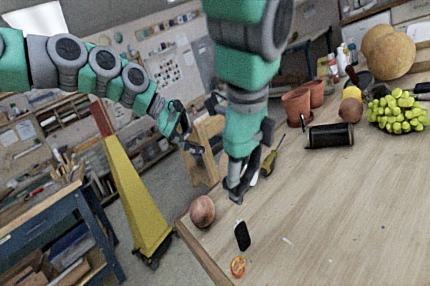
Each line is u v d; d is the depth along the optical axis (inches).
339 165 22.01
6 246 55.68
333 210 17.80
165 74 179.15
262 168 25.61
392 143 21.31
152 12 167.51
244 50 8.91
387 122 22.23
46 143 136.06
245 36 8.29
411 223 14.28
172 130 22.28
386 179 18.06
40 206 58.28
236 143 10.89
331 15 123.36
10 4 78.38
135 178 72.23
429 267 11.88
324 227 16.85
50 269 79.46
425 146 19.19
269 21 7.49
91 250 79.97
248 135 10.93
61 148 133.35
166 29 178.02
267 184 24.69
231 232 20.84
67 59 17.01
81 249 79.99
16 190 110.14
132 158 157.98
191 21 191.11
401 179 17.43
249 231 19.94
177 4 180.47
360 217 16.22
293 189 22.07
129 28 161.90
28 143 131.11
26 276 70.23
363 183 18.76
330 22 125.23
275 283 14.89
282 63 165.13
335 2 119.16
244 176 13.46
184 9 186.74
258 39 7.91
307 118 32.95
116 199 140.83
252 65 8.63
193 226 24.15
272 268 15.91
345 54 43.51
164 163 159.34
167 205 105.17
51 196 59.59
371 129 24.68
